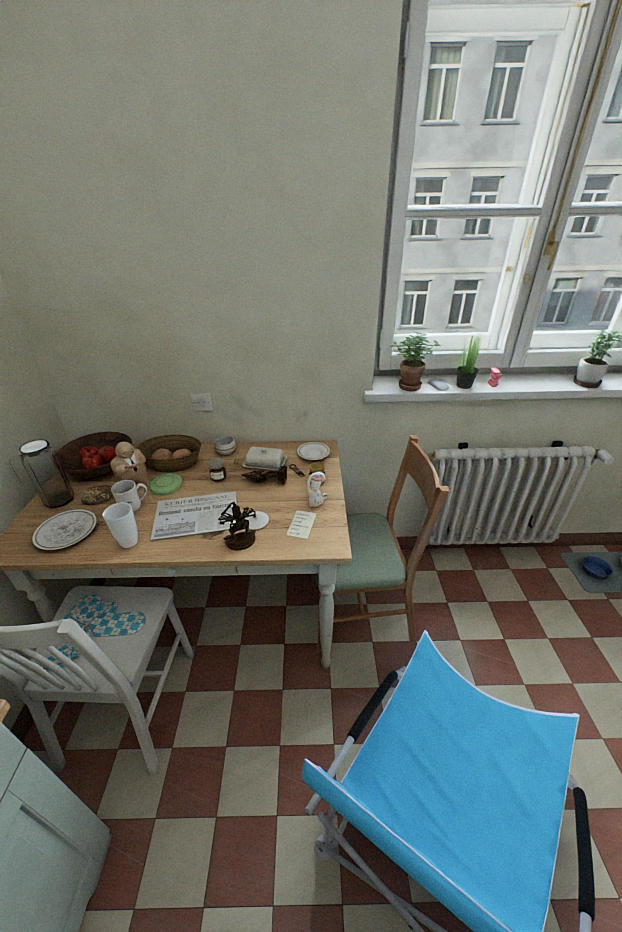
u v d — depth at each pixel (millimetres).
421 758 1318
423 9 1174
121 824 1307
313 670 1716
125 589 1522
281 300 1517
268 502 1487
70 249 1411
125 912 1147
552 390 1701
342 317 1556
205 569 1355
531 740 1311
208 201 1335
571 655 1754
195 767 1434
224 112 1208
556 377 1814
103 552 1293
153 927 1123
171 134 1235
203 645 1819
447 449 1914
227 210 1351
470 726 1372
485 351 1778
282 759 1450
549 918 1126
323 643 1605
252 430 1839
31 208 1340
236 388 1720
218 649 1801
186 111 1205
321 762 1440
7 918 821
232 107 1202
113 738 1513
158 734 1522
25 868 874
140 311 1533
